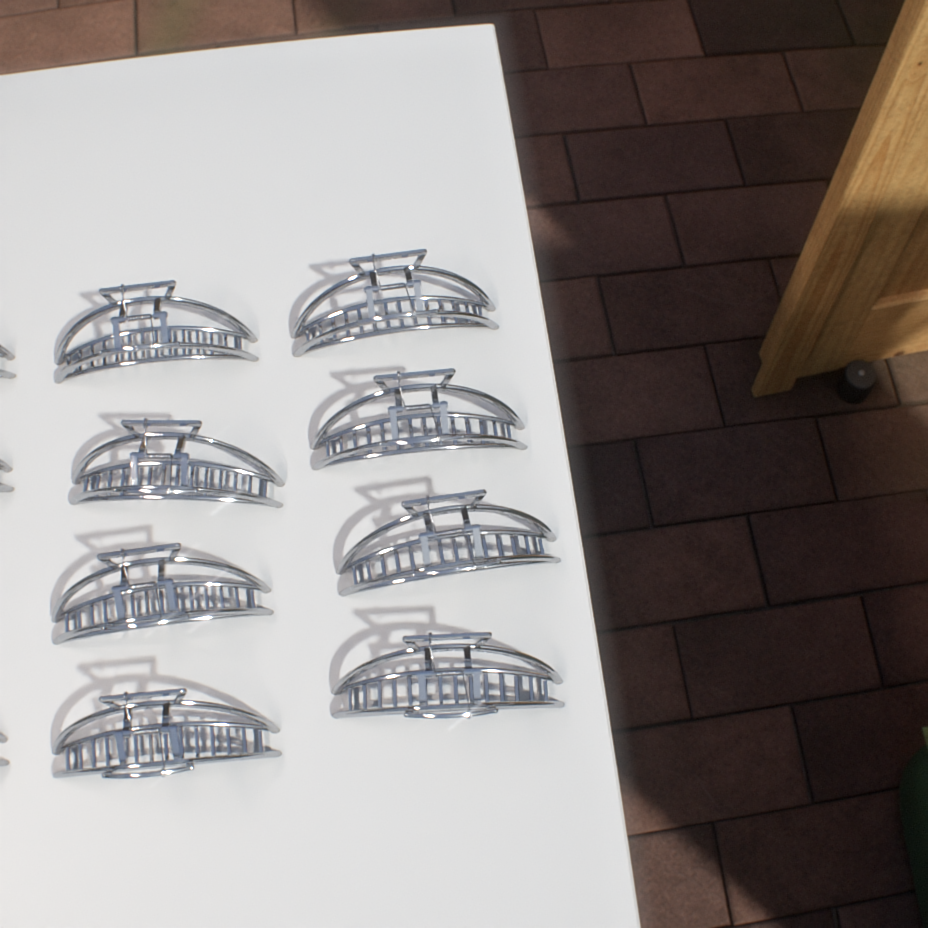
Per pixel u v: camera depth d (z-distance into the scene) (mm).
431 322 689
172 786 608
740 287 1549
